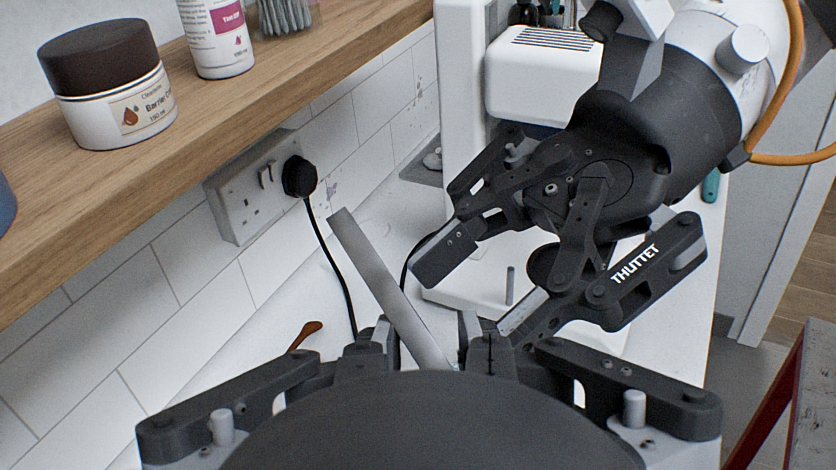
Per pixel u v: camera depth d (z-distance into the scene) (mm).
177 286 621
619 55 248
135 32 333
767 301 1607
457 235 291
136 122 350
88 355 532
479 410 63
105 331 545
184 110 395
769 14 247
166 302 611
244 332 733
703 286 728
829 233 2132
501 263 750
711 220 837
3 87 409
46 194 317
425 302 751
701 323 678
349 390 71
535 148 300
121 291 553
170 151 345
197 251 637
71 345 512
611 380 129
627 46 244
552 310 234
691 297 714
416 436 56
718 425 109
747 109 250
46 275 283
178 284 622
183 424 117
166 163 338
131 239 550
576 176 270
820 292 1886
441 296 726
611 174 258
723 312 1728
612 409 129
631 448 100
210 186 612
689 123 242
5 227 285
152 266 582
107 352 553
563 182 272
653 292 228
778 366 1660
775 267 1530
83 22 455
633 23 227
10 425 469
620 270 223
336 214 211
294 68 441
